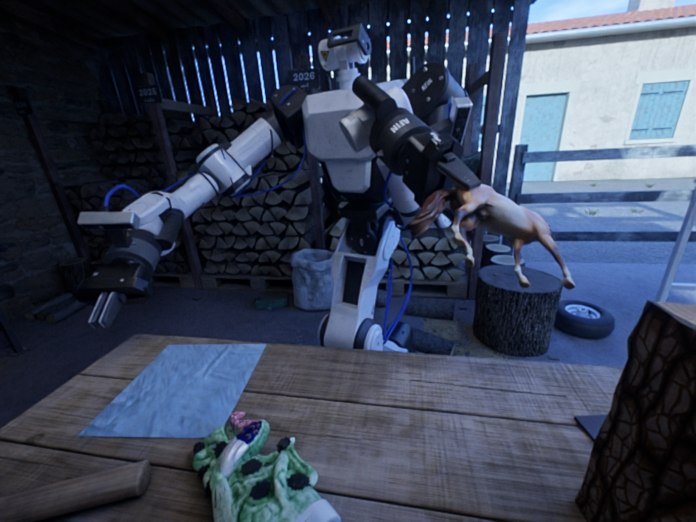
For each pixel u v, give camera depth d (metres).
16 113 2.367
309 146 0.816
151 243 0.633
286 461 0.312
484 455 0.356
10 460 0.381
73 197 2.623
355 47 0.686
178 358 0.554
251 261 2.611
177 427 0.413
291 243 2.401
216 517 0.273
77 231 2.751
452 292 2.295
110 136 2.835
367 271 0.892
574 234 2.751
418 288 2.517
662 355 0.208
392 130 0.457
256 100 2.529
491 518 0.299
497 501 0.310
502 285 1.628
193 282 2.693
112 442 0.398
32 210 2.470
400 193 0.620
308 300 2.205
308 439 0.387
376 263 0.886
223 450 0.326
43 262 2.553
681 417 0.199
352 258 0.943
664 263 2.758
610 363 1.586
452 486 0.326
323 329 0.929
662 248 3.109
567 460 0.346
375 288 0.968
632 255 2.974
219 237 2.520
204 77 2.797
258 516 0.260
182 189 0.753
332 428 0.401
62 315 2.293
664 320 0.207
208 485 0.302
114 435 0.406
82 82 2.838
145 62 2.841
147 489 0.339
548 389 0.444
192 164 2.735
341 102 0.725
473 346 1.772
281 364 0.526
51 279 2.610
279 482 0.284
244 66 2.702
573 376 0.466
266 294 2.554
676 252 1.842
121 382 0.504
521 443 0.368
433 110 0.669
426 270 2.289
